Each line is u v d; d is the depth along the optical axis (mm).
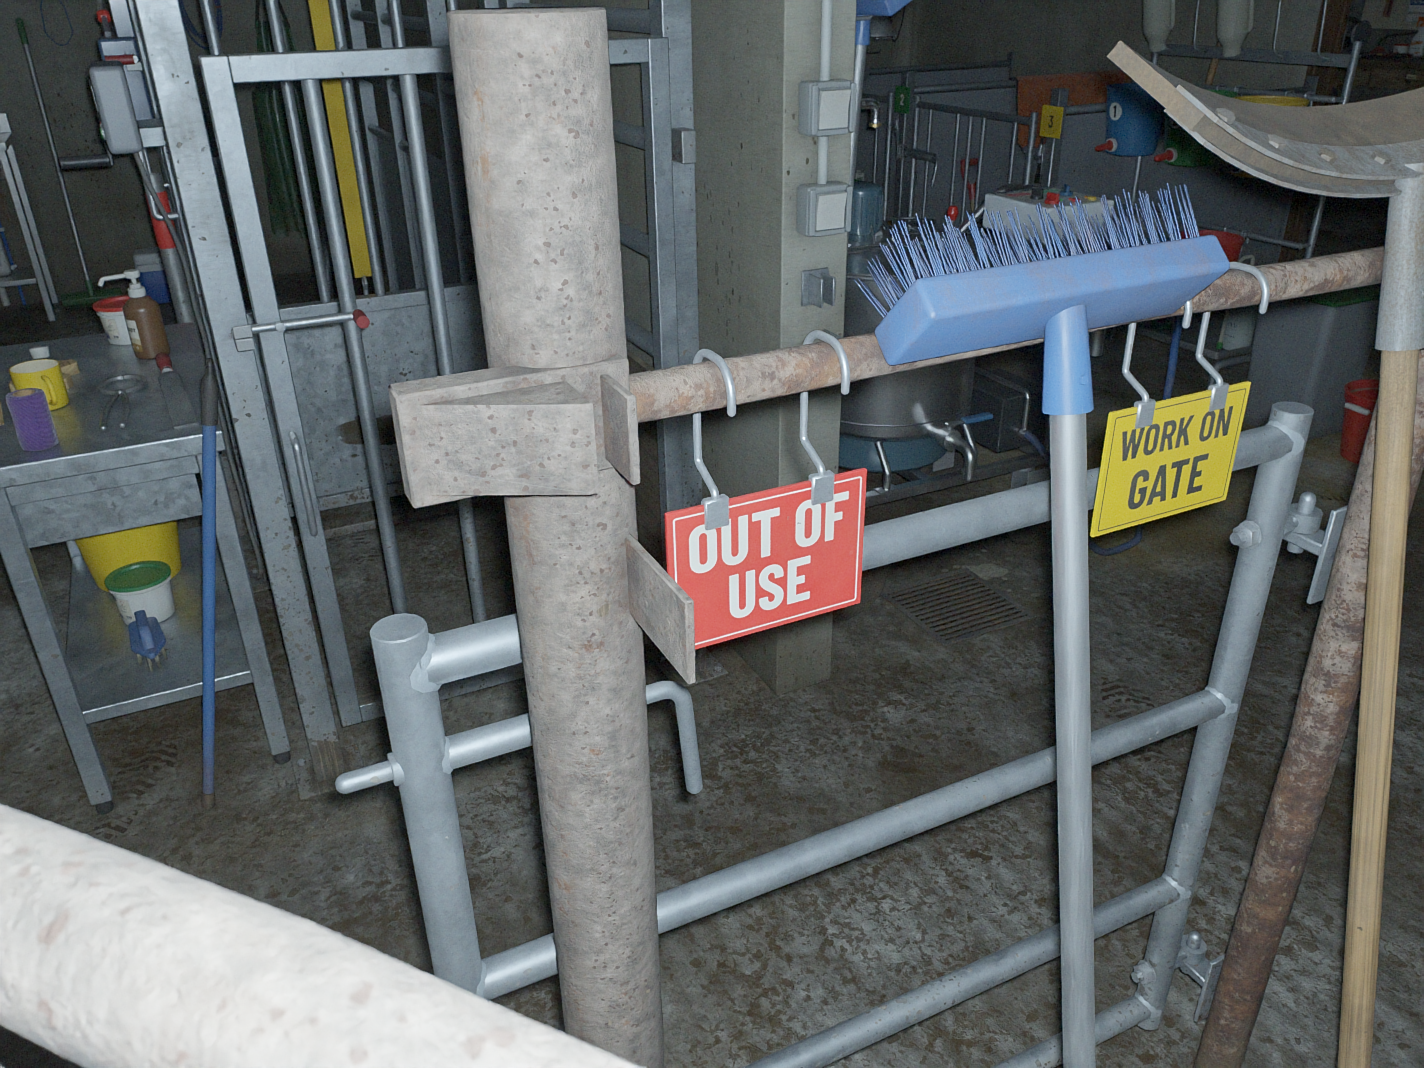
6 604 3023
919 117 5273
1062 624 866
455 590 3056
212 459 1977
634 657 775
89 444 1981
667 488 2356
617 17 2196
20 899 182
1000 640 2788
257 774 2361
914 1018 1324
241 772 2368
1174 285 823
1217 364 4056
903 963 1887
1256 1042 1739
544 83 582
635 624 768
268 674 2287
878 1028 1305
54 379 2124
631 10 2152
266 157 5965
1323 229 7015
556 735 784
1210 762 1395
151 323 2390
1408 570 3078
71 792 2318
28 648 2822
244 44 5794
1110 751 1278
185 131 1735
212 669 2140
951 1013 1796
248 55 1689
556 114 591
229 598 2537
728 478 2564
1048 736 2438
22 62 5409
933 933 1945
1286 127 951
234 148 1731
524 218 612
